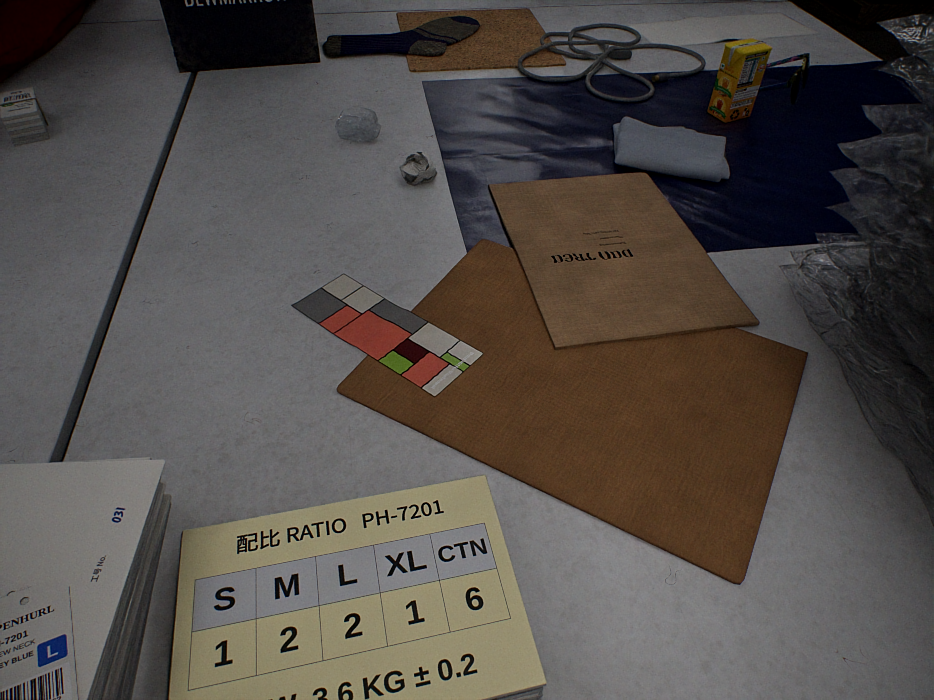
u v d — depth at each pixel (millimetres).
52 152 861
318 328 627
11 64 996
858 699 398
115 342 607
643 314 641
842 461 527
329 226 750
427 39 1153
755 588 448
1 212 758
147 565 415
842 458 529
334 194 799
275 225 749
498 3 1340
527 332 624
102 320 635
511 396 566
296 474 507
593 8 1331
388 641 374
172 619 424
